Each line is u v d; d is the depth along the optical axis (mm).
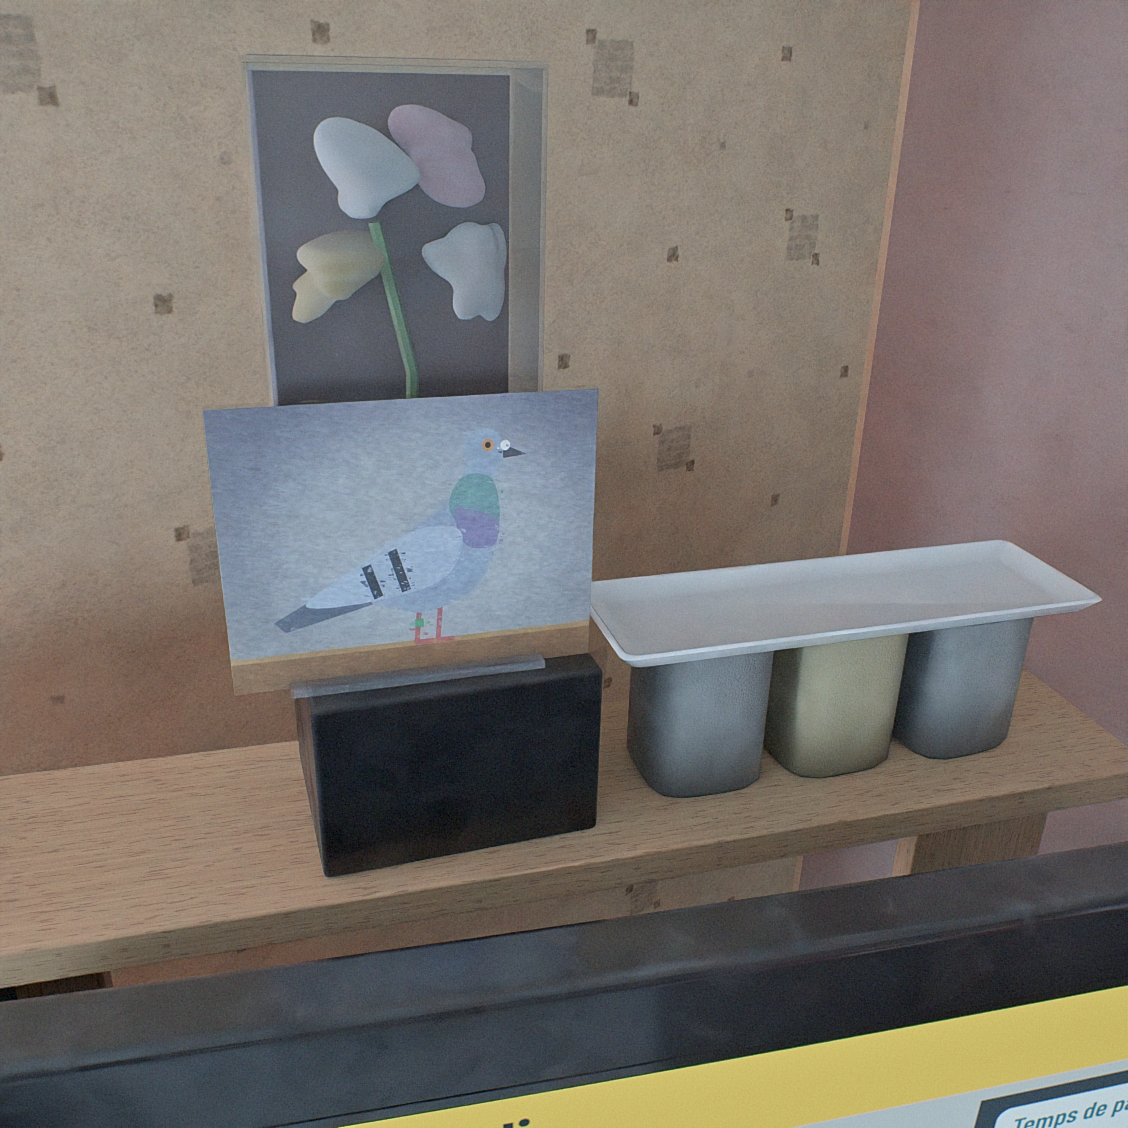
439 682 519
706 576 630
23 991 573
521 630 531
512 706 525
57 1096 389
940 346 1311
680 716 576
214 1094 405
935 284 1297
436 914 537
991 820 617
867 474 1442
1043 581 644
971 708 626
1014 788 615
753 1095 473
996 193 1209
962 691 619
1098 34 1083
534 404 487
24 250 773
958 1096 506
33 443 821
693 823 579
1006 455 1275
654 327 1164
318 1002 414
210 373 887
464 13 914
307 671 508
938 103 1239
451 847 547
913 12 1235
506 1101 440
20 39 728
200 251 849
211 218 846
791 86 1166
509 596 522
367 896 522
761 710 590
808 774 617
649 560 1282
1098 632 1234
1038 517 1261
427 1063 423
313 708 496
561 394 489
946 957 466
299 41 840
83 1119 396
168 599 931
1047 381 1214
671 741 583
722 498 1324
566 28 978
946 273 1282
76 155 773
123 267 818
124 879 528
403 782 523
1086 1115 537
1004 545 683
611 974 432
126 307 829
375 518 487
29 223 769
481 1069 431
